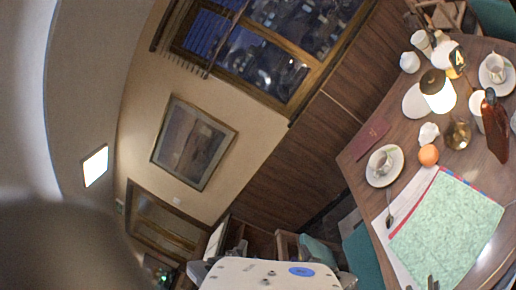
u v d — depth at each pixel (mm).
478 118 175
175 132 1525
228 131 1458
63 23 428
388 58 1002
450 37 326
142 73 1320
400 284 255
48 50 439
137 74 1328
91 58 816
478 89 206
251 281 94
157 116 1491
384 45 965
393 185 476
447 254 179
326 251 734
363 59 1053
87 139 1194
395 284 268
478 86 207
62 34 468
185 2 1026
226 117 1419
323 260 646
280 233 772
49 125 680
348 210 1480
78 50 662
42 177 860
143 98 1427
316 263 131
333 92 1204
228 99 1350
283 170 1556
